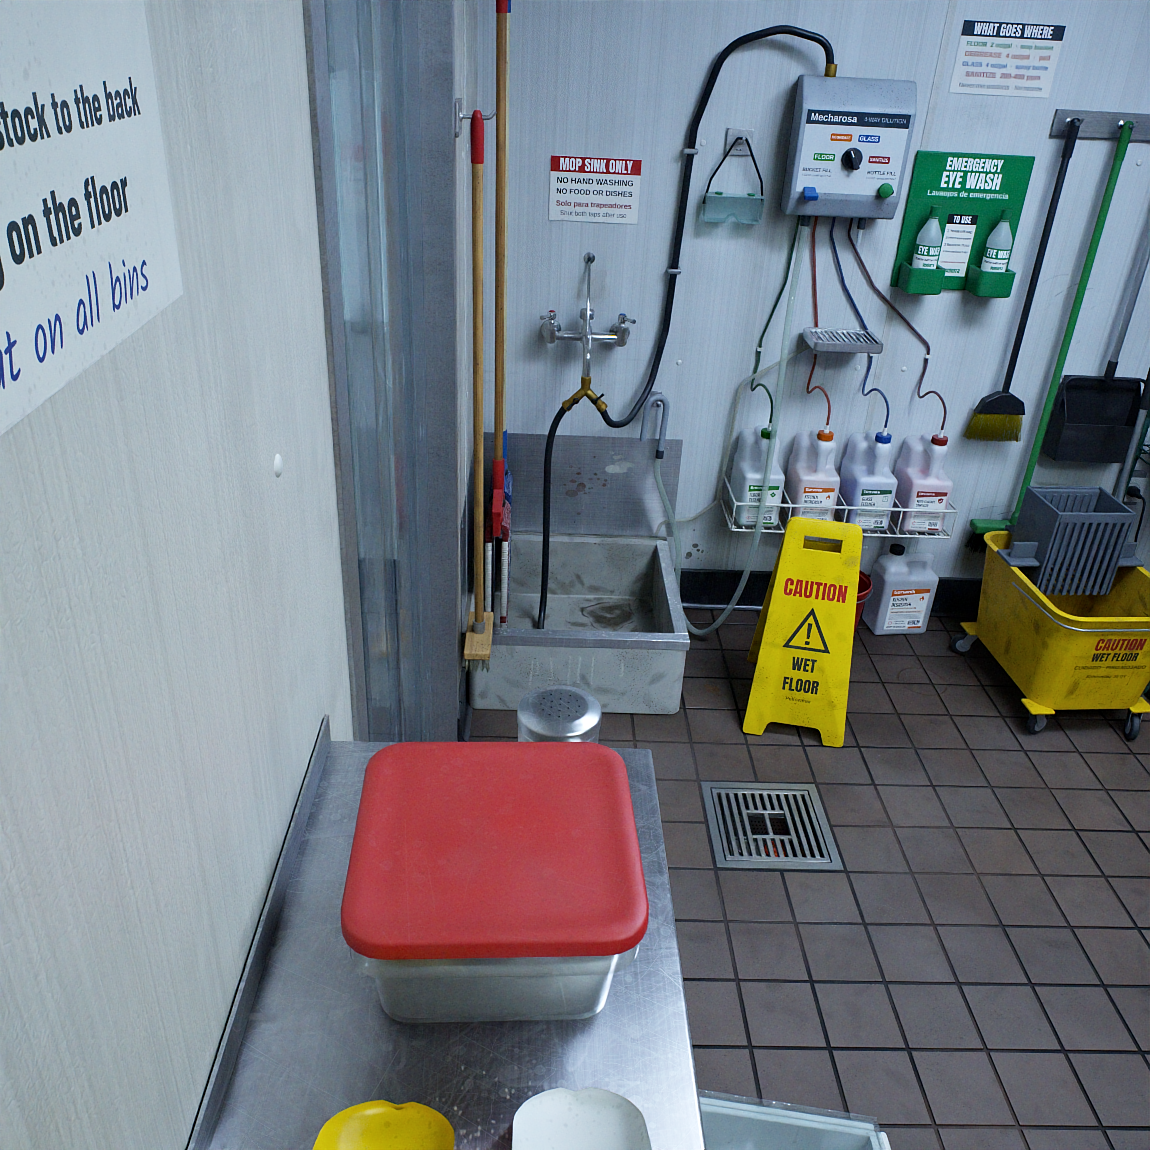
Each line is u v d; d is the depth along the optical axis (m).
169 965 0.530
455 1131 0.610
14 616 0.358
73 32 0.382
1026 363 3.070
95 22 0.401
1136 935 2.275
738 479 3.100
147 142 0.457
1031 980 2.152
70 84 0.381
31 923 0.378
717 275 2.923
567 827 0.697
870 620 3.357
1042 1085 1.937
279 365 0.715
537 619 3.231
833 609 2.738
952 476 3.247
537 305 2.954
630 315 2.974
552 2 2.581
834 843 2.485
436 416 2.214
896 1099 1.897
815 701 2.794
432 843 0.678
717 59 2.623
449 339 2.132
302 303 0.778
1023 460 3.225
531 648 2.784
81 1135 0.428
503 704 2.874
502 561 2.851
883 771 2.736
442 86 1.899
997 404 3.053
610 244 2.874
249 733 0.669
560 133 2.731
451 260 2.053
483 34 2.613
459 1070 0.645
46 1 0.361
